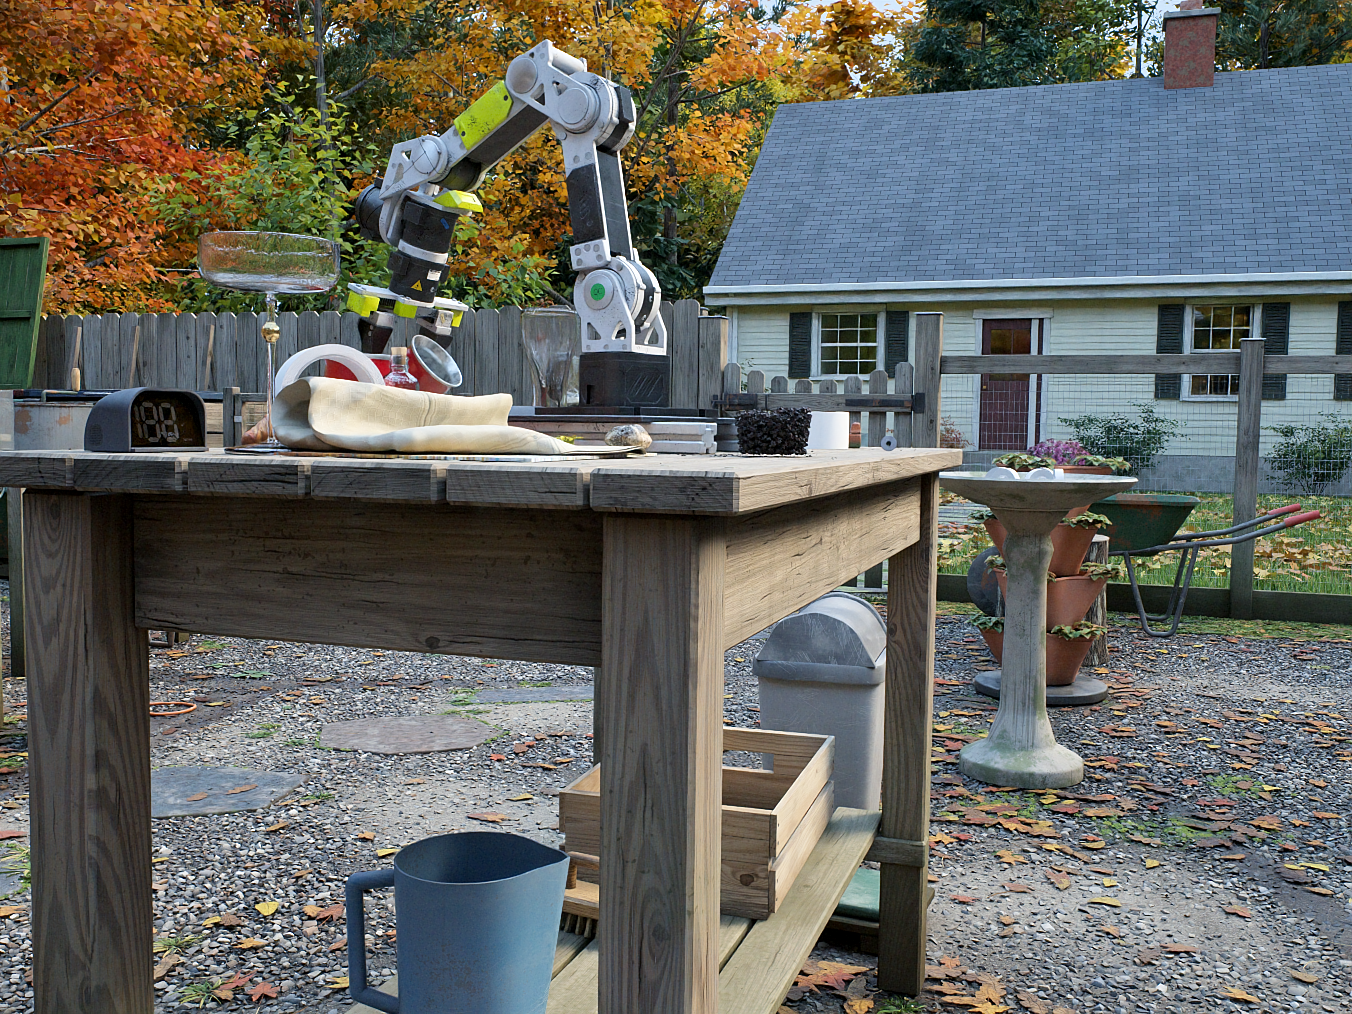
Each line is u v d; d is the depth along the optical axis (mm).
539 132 27962
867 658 2331
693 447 1175
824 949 2010
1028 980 1914
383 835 2541
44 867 931
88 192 19087
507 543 833
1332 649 4923
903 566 1807
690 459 988
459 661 4410
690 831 761
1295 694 4060
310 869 2328
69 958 928
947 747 3283
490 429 905
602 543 810
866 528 1383
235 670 4205
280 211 10301
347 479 802
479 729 3406
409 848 1159
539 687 3969
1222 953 2013
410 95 48827
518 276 10277
